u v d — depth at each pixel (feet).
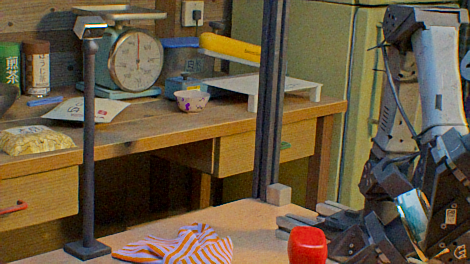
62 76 8.007
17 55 7.158
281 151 7.503
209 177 9.461
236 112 7.230
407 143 4.393
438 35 3.899
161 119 6.814
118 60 7.280
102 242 4.704
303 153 7.752
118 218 8.919
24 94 7.427
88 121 4.338
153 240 4.746
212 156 6.948
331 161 8.532
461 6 10.461
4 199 5.465
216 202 10.020
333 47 8.310
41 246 8.251
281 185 5.558
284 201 5.503
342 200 8.500
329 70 8.387
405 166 3.937
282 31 5.343
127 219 9.016
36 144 5.636
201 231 4.859
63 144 5.769
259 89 5.452
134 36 7.343
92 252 4.455
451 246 3.692
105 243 4.692
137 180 9.009
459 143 2.789
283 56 5.380
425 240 2.814
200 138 6.637
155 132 6.375
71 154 5.734
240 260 4.555
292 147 7.610
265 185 5.535
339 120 8.383
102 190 8.677
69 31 7.943
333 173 8.535
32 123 6.450
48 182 5.694
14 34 7.518
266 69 5.410
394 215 4.580
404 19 3.988
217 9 9.343
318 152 8.071
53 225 8.304
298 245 3.386
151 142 6.257
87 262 4.417
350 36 8.152
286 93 8.218
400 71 4.216
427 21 3.905
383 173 3.887
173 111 7.142
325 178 8.191
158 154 7.457
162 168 9.223
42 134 5.720
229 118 6.986
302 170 8.835
